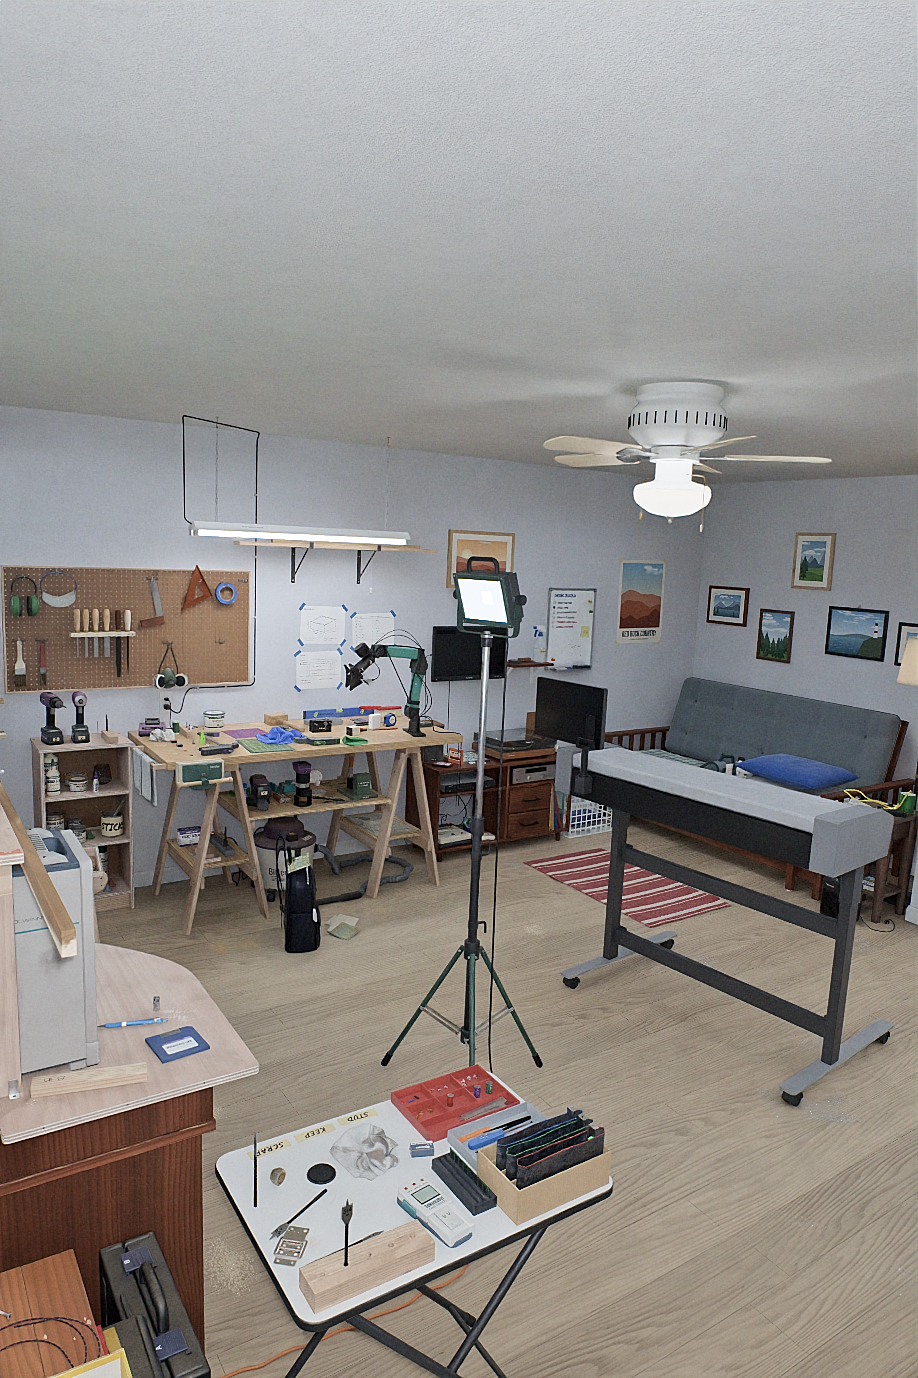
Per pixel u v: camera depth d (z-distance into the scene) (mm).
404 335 2473
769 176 1347
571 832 6026
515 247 1721
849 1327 2166
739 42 998
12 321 2473
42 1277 1423
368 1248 1475
